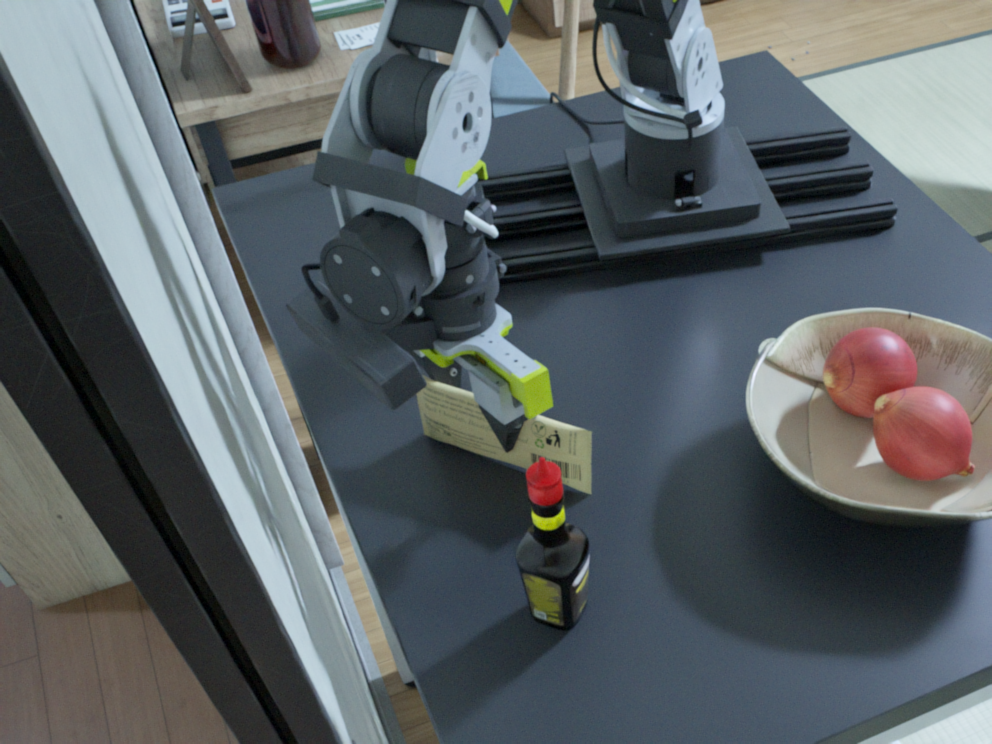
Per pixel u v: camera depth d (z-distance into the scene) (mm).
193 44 1637
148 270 552
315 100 1629
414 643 757
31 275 398
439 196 622
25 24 414
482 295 722
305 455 2130
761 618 768
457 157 634
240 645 595
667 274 1003
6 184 326
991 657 747
